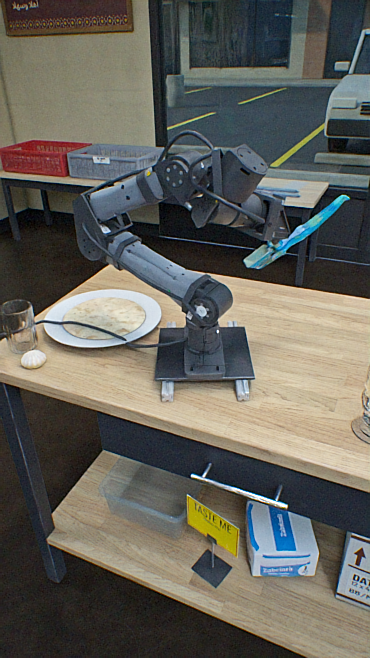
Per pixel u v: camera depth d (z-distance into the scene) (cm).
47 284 319.1
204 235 376.2
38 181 353.1
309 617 109.7
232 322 107.3
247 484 83.8
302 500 80.1
